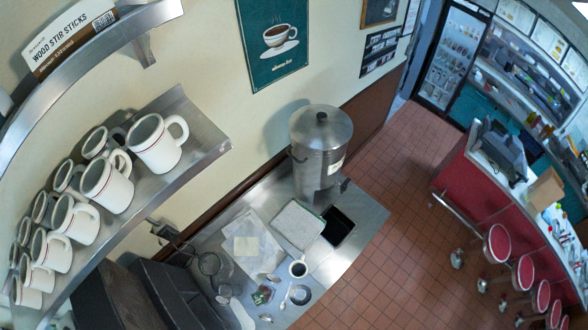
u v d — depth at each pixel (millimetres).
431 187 2006
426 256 1662
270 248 965
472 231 1546
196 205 833
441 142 2441
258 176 1078
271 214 1065
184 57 424
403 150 2381
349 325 1402
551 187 682
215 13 395
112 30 125
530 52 1942
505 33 2302
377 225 999
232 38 485
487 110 1928
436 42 1958
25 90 126
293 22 579
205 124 417
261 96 729
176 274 738
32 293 135
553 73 1565
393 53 1342
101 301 277
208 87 541
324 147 671
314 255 939
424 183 2109
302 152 735
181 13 175
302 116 739
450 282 1469
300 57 724
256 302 820
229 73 562
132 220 306
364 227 999
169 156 337
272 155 1051
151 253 763
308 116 735
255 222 1043
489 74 1925
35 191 231
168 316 459
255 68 615
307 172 828
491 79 1942
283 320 773
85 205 237
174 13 168
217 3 377
